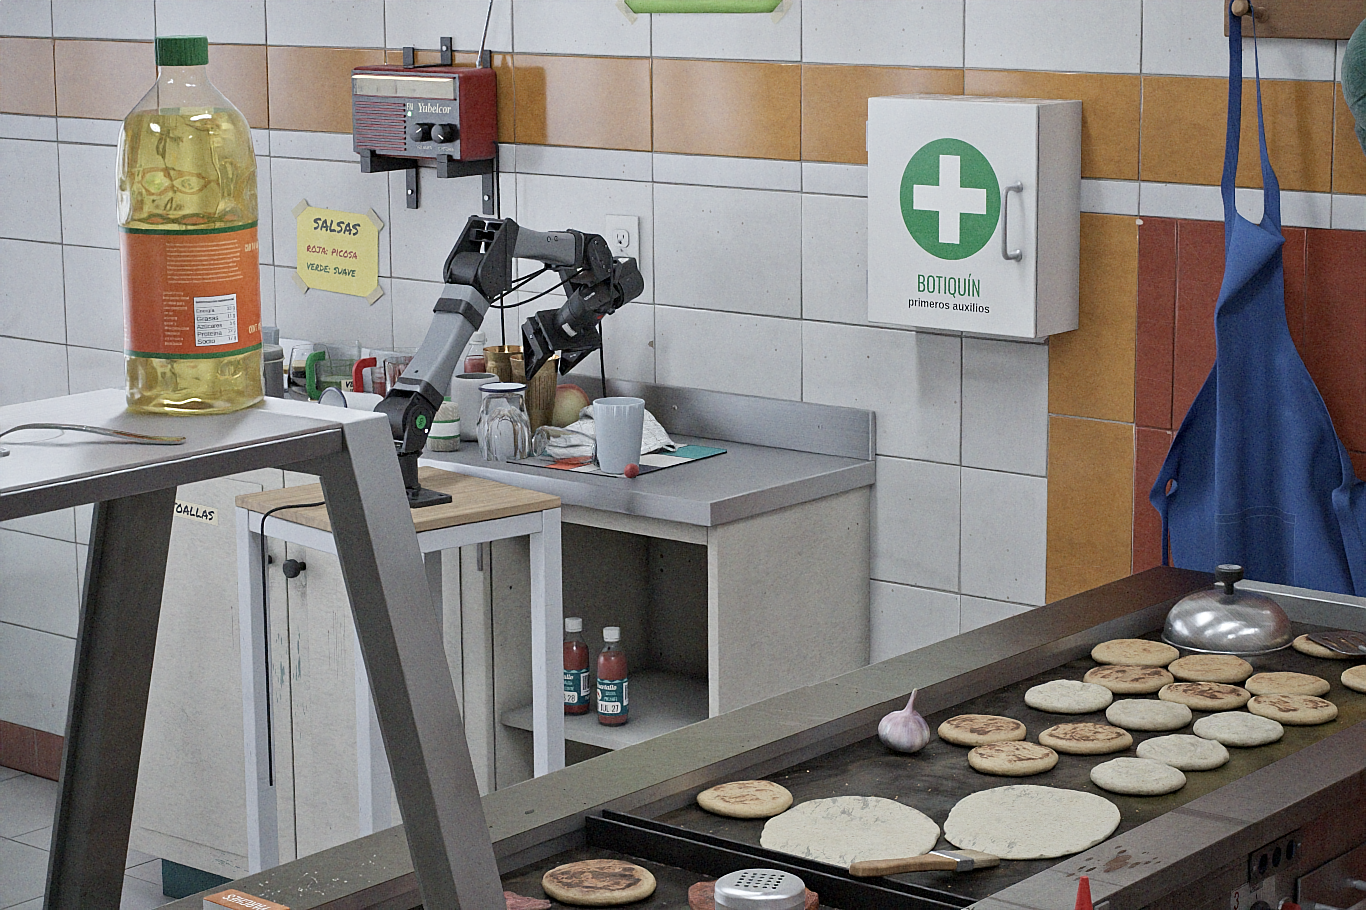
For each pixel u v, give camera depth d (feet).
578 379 16.499
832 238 15.297
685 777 9.722
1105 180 14.211
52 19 19.044
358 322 17.635
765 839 9.343
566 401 16.134
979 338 14.809
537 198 16.574
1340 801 9.597
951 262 14.349
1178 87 13.877
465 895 6.758
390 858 8.872
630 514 14.746
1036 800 9.713
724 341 15.857
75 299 19.302
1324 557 13.452
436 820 6.748
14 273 19.671
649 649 16.495
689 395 15.998
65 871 7.670
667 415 16.119
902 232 14.509
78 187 19.119
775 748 10.092
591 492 14.760
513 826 9.171
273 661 16.526
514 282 15.242
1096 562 14.550
